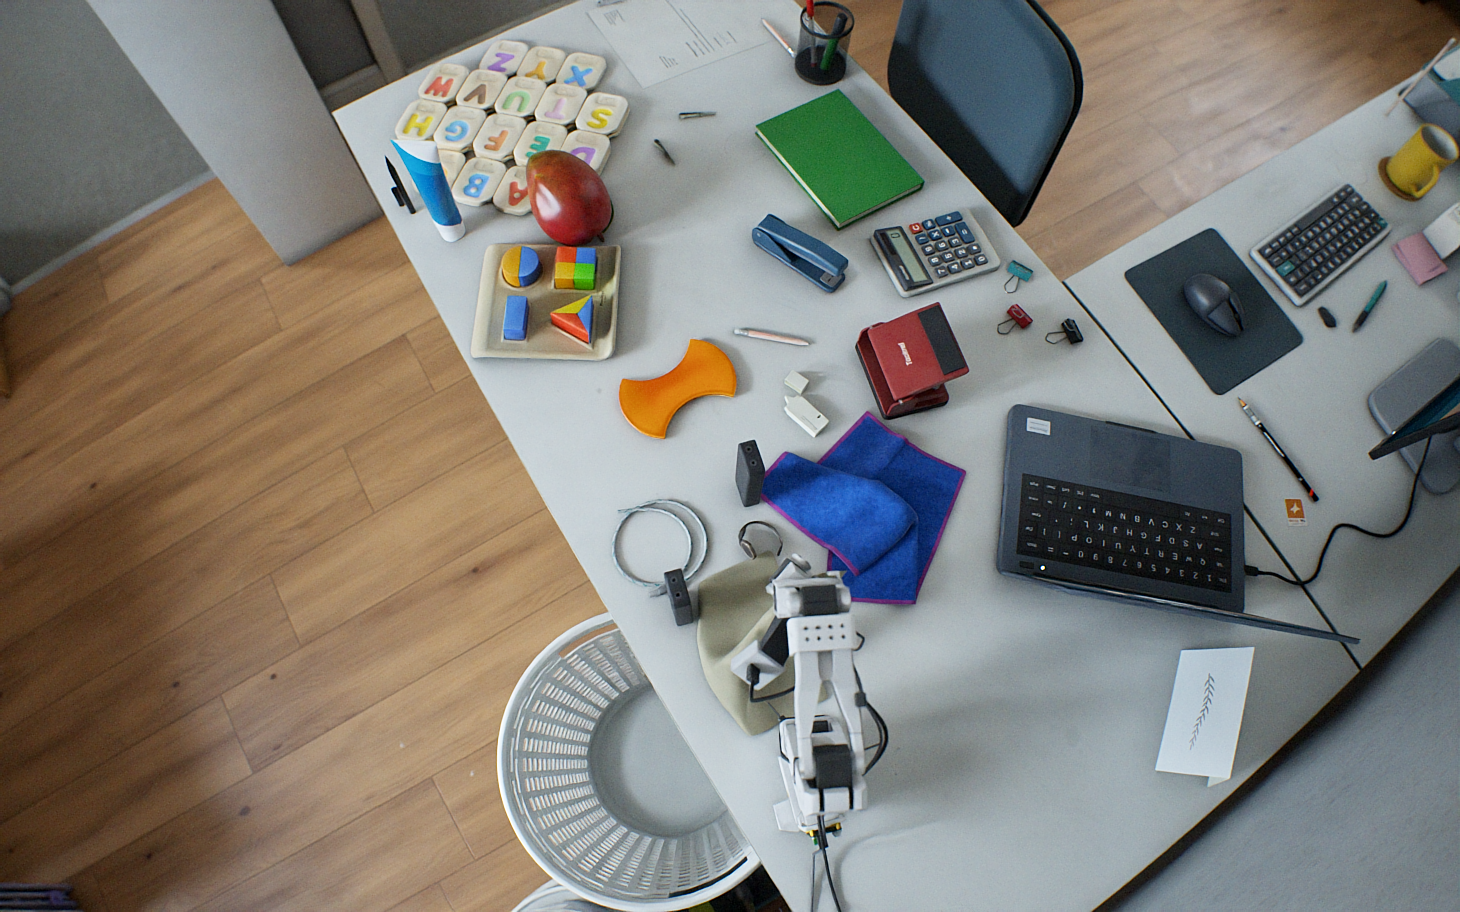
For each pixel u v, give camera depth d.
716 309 1.075
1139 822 0.852
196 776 1.553
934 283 1.074
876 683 0.911
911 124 1.187
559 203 1.021
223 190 2.065
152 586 1.691
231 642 1.650
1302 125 2.156
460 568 1.708
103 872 1.477
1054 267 1.961
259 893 1.476
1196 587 0.929
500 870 1.503
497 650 1.650
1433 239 1.112
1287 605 0.935
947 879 0.837
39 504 1.757
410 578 1.701
